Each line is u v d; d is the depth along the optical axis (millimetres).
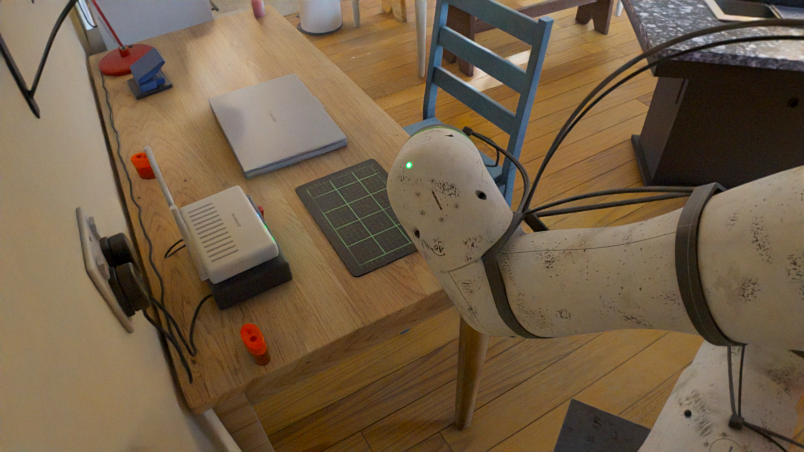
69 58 1139
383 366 1612
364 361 1627
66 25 1346
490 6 1351
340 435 1462
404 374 1590
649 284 378
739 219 320
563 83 2725
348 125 1204
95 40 1831
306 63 1422
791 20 261
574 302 440
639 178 2175
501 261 509
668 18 1629
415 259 912
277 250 847
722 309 330
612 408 1478
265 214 1007
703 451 488
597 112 2527
